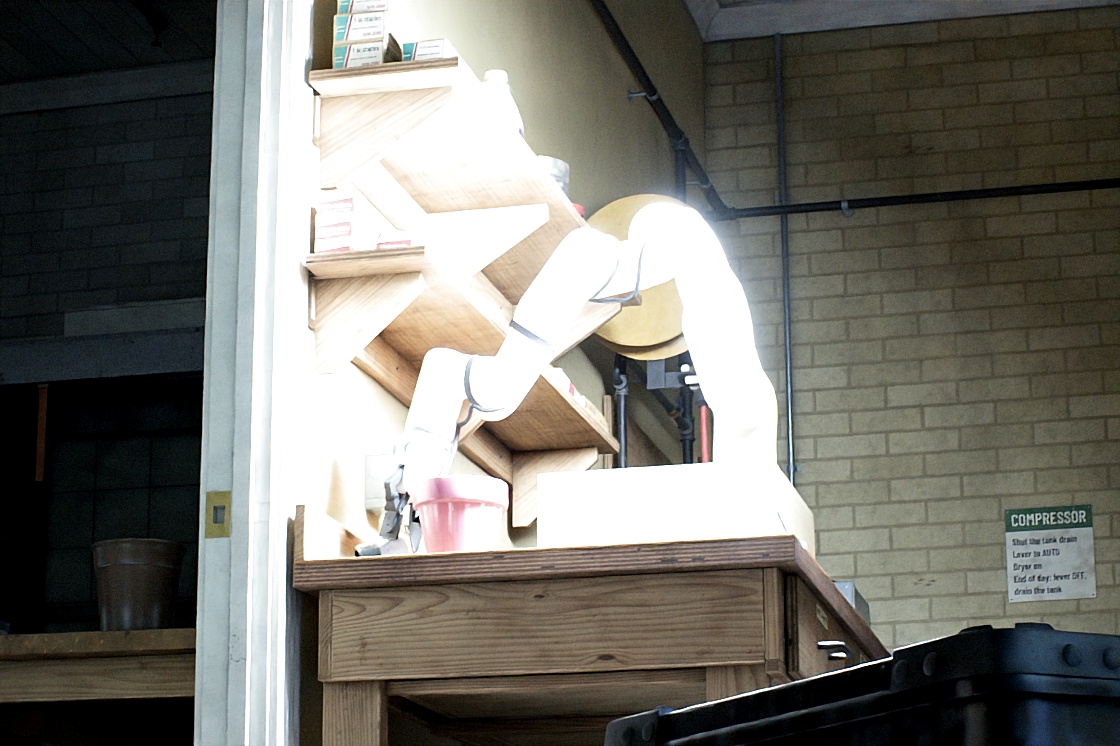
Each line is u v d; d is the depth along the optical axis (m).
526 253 4.918
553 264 4.099
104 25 7.832
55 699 4.311
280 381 3.907
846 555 7.250
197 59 8.103
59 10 7.715
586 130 6.117
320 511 4.069
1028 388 7.244
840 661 4.109
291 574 3.874
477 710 4.171
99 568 4.360
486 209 4.666
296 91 4.042
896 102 7.562
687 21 7.528
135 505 7.413
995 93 7.493
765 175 7.604
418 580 3.784
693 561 3.689
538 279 4.100
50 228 8.152
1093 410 7.181
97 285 8.057
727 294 4.000
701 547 3.691
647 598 3.723
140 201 8.096
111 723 4.993
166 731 5.228
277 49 4.048
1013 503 7.170
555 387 4.696
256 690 3.780
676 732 1.545
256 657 3.793
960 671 1.298
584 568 3.726
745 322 3.975
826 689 1.410
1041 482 7.165
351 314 4.031
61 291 8.083
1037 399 7.229
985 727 1.302
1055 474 7.161
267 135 4.012
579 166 6.018
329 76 4.069
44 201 8.183
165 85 8.159
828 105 7.612
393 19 4.138
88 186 8.157
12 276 8.142
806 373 7.416
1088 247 7.305
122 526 7.406
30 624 7.349
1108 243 7.294
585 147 6.093
